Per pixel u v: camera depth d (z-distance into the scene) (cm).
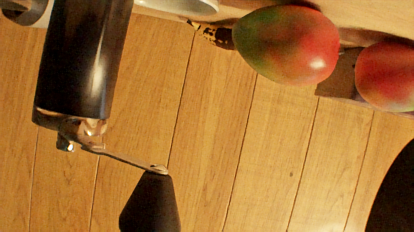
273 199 76.5
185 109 73.3
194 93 73.2
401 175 9.8
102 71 20.1
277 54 36.4
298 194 76.9
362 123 77.1
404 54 39.8
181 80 72.8
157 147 73.4
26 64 69.6
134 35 71.3
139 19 71.1
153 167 16.7
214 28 62.4
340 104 76.2
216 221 75.7
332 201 77.8
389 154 78.4
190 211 75.0
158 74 72.3
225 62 73.3
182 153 73.9
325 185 77.4
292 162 76.2
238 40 40.2
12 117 70.1
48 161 71.5
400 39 41.7
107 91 20.8
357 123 77.0
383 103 42.7
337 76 58.6
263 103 74.6
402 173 9.8
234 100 74.1
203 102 73.5
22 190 71.4
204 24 63.2
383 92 41.5
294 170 76.4
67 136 20.4
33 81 70.0
